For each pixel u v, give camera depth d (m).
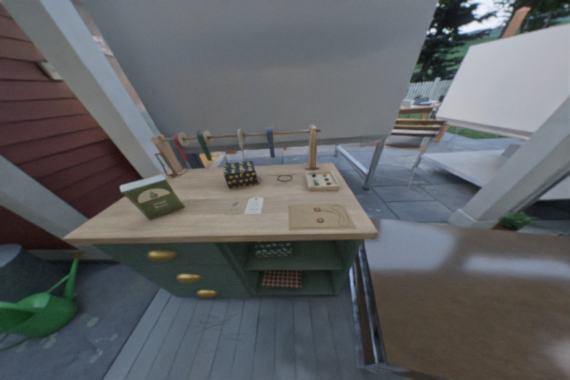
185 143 0.706
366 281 0.702
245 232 0.437
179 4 0.876
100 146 1.137
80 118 1.039
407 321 0.494
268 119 1.274
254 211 0.511
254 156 2.977
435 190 1.709
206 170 0.817
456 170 1.646
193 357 0.734
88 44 0.616
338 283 0.772
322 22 0.929
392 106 1.227
